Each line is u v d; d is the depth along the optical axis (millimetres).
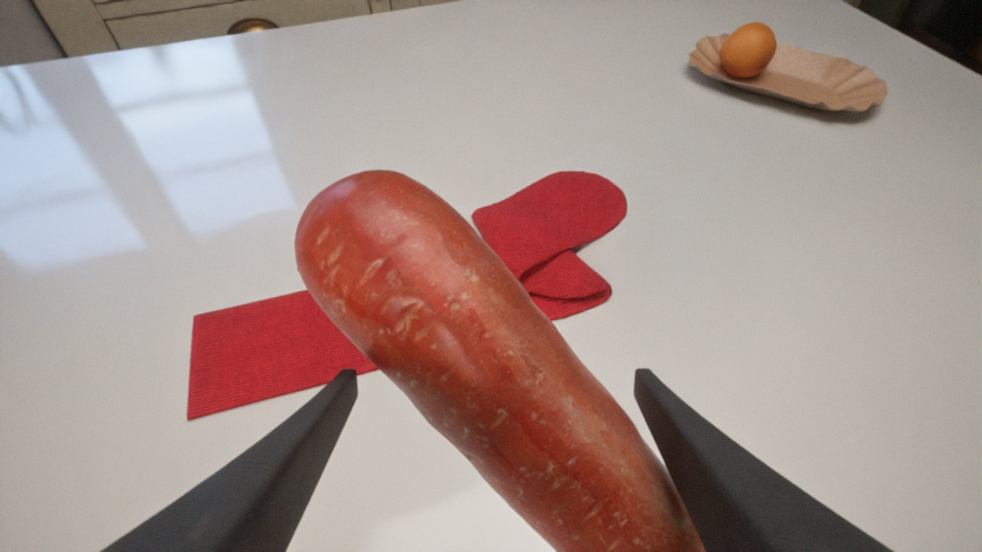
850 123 582
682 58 678
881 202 499
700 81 642
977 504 325
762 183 519
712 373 383
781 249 462
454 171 535
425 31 733
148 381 384
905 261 451
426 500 328
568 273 428
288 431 100
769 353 394
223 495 80
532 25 742
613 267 450
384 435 355
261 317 415
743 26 610
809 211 492
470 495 329
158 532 72
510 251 437
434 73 660
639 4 781
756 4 776
